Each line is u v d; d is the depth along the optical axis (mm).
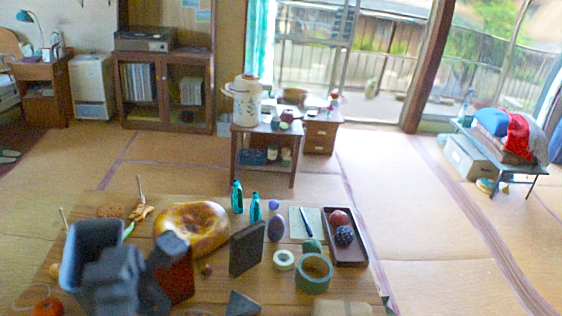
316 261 855
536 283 1759
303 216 1023
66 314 641
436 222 2215
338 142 3083
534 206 2514
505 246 2051
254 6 2692
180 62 2512
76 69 2552
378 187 2504
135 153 2509
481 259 1936
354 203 2291
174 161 2478
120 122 2912
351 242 950
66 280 589
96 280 381
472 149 2796
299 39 2954
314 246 886
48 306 605
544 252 2012
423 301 1638
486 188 2569
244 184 2332
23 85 2470
